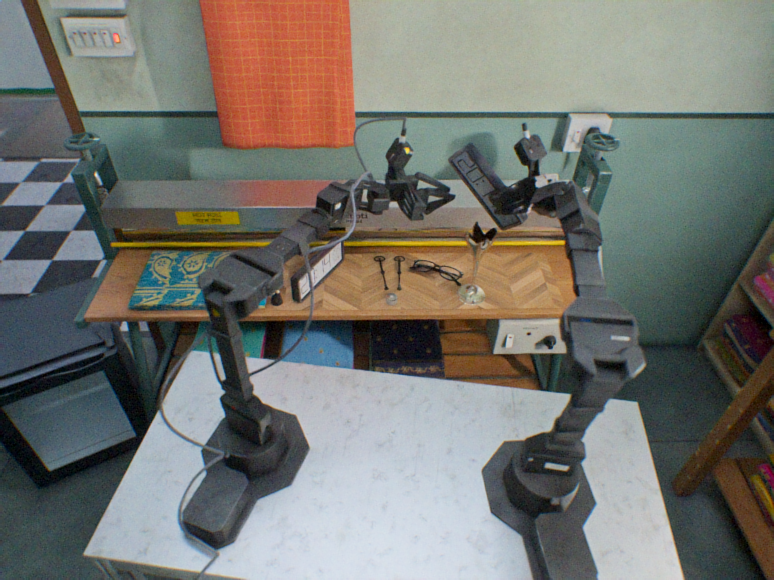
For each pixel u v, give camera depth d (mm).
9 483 1876
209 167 1758
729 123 1702
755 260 2028
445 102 1633
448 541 984
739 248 2042
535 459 966
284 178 1792
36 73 2172
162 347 2324
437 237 1494
